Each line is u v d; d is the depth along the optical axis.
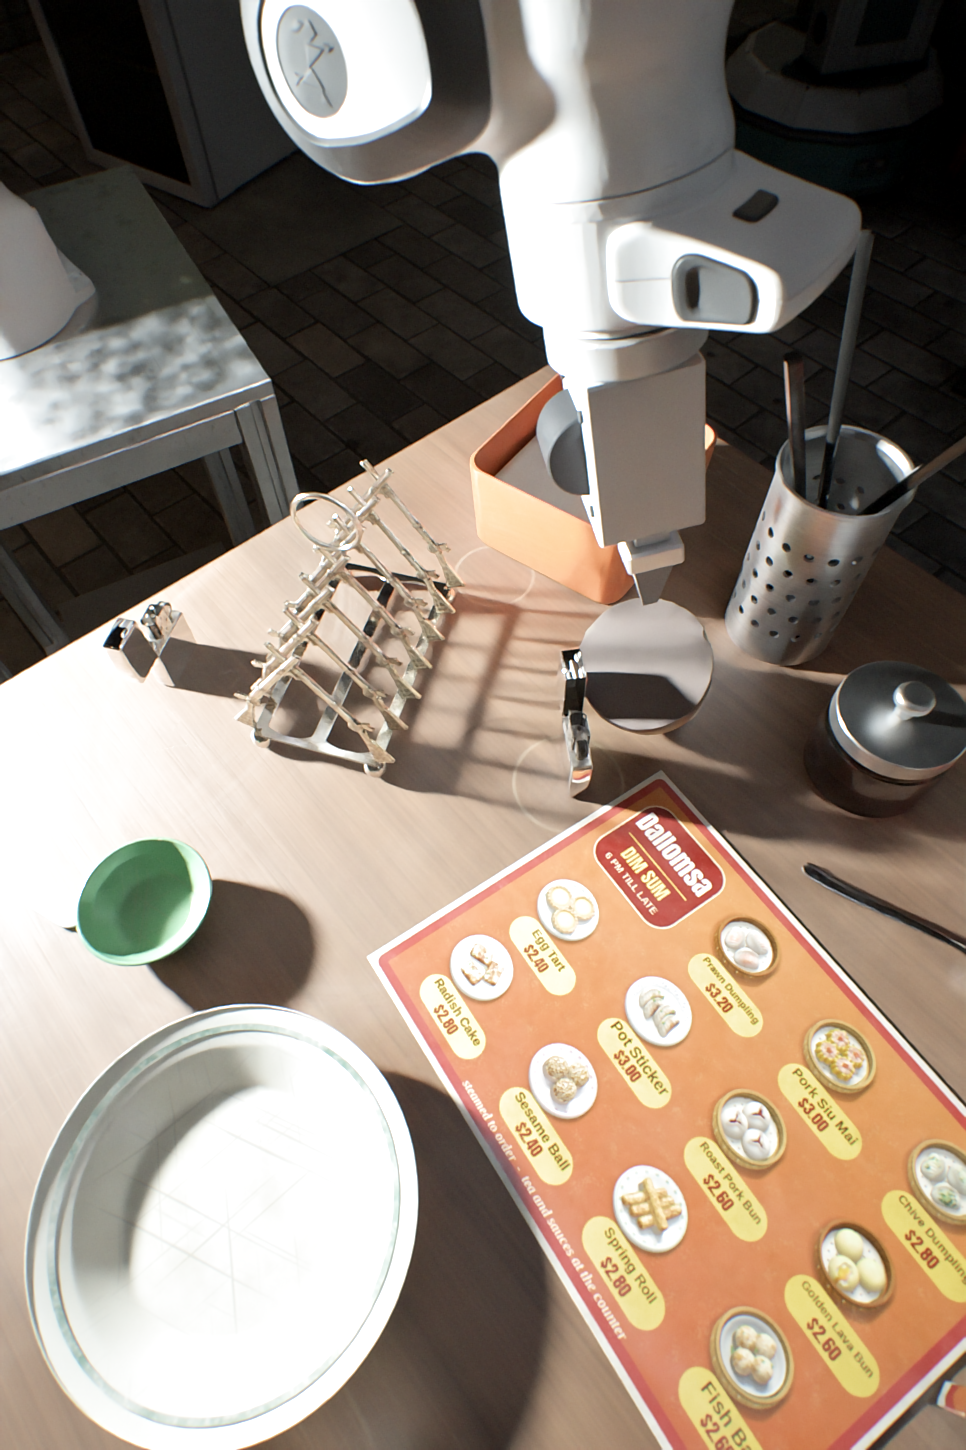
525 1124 0.419
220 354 0.767
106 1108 0.414
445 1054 0.437
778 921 0.467
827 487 0.487
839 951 0.459
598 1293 0.382
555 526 0.550
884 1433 0.354
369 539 0.628
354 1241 0.388
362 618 0.589
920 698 0.443
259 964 0.466
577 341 0.350
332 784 0.522
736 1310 0.377
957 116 2.445
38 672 0.574
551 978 0.455
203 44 2.058
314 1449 0.358
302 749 0.536
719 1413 0.358
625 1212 0.398
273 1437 0.360
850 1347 0.369
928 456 1.725
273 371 1.940
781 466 0.461
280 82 0.310
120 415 0.728
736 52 2.221
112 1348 0.366
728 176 0.308
